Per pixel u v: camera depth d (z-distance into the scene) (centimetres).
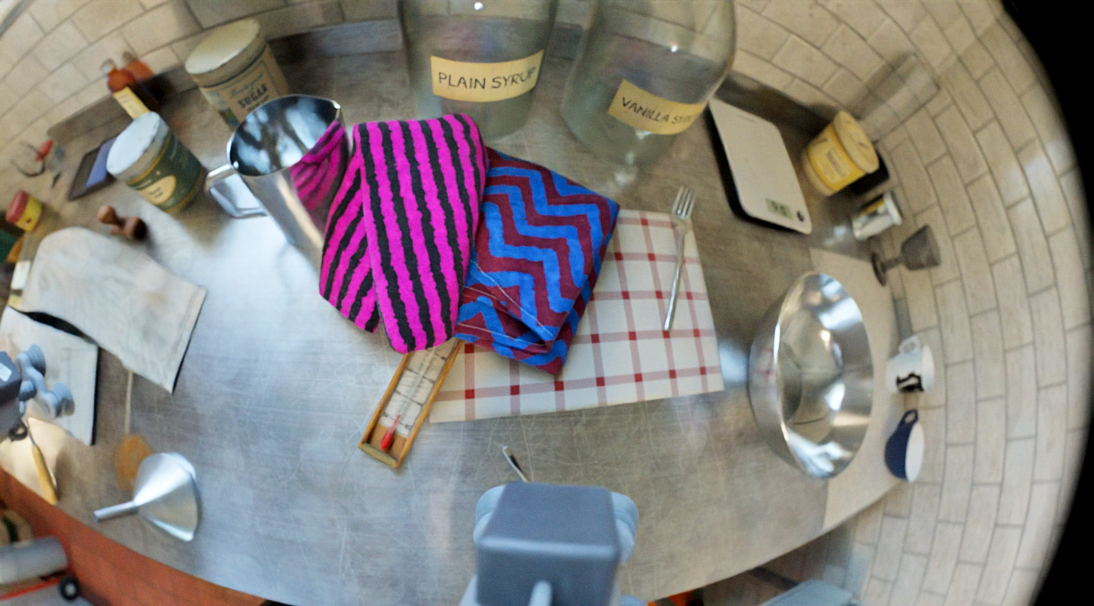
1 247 54.9
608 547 6.2
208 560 29.5
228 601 101.8
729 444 33.1
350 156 30.3
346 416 33.7
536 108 42.0
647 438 33.4
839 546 42.5
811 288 30.2
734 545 30.3
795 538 29.8
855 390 27.6
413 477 32.5
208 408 33.4
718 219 39.1
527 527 7.3
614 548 6.1
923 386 25.3
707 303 36.4
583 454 33.1
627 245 37.7
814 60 30.1
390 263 27.7
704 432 33.4
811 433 30.6
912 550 21.5
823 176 38.7
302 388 34.2
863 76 26.6
